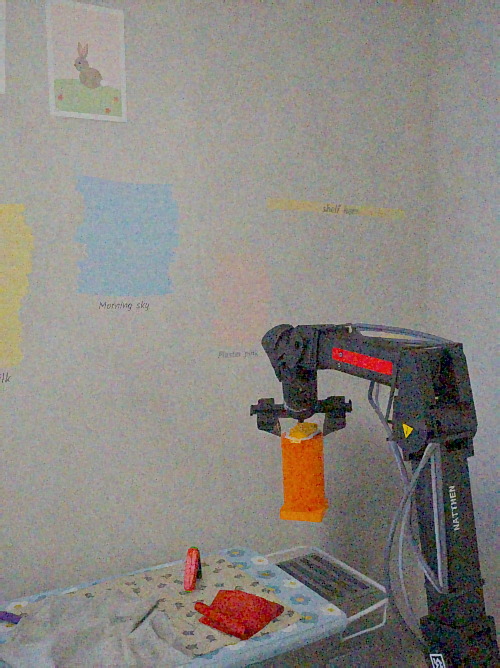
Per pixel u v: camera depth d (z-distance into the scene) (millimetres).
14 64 1090
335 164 1473
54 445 1178
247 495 1413
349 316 1529
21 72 1098
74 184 1161
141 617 1030
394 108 1557
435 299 1638
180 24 1246
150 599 1097
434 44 1604
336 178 1478
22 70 1098
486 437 1516
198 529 1354
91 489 1222
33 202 1126
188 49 1259
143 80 1215
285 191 1406
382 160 1548
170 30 1236
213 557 1289
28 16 1096
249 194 1358
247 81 1335
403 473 782
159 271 1262
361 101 1500
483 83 1483
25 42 1097
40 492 1171
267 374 1417
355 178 1508
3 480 1134
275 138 1382
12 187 1105
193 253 1299
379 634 1668
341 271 1506
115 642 931
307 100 1419
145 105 1221
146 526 1289
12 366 1128
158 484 1296
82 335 1191
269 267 1399
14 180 1106
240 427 1390
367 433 1589
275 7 1357
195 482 1341
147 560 1296
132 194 1221
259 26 1340
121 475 1252
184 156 1272
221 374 1355
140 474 1274
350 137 1491
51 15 1115
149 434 1278
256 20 1335
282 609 1073
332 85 1452
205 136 1293
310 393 992
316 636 1024
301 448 1091
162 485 1301
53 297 1157
